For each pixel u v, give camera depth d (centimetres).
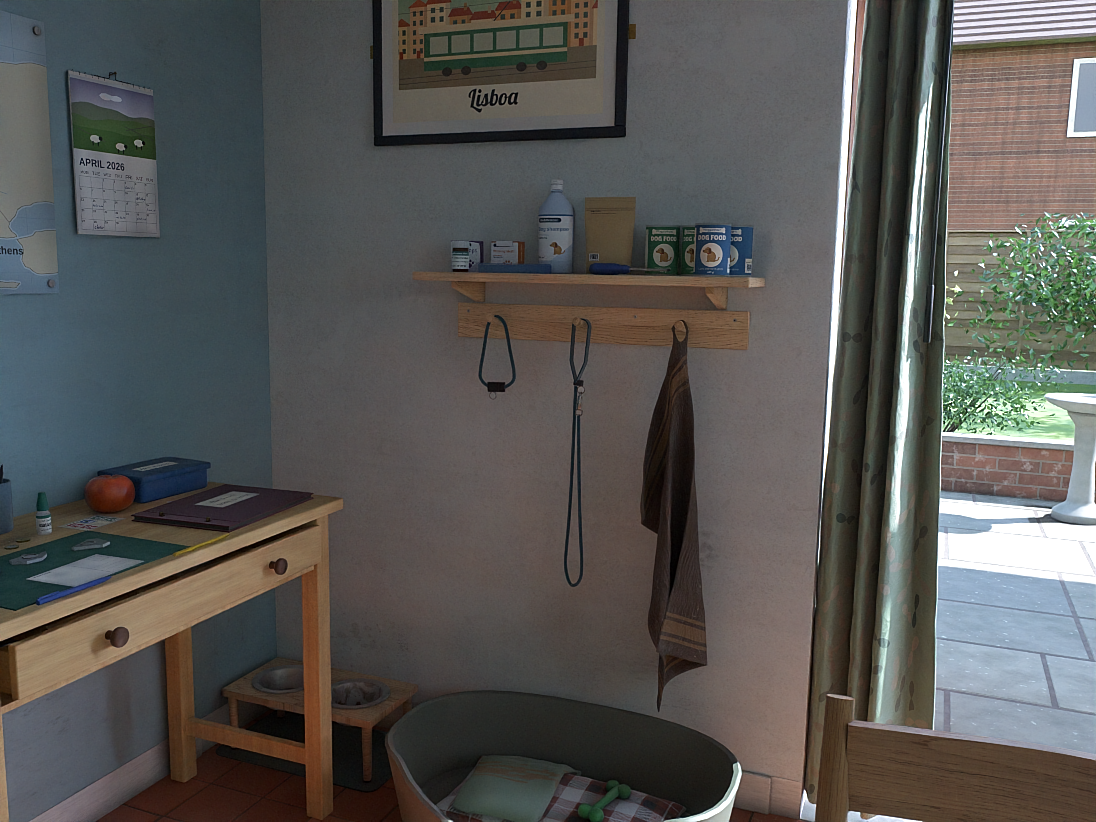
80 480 209.0
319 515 206.5
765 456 216.9
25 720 200.3
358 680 255.3
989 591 390.2
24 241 189.4
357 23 241.7
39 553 168.9
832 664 219.3
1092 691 297.3
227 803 227.7
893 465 205.3
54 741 207.5
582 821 208.3
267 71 253.5
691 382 221.2
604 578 235.7
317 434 262.4
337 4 243.1
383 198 245.3
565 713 238.6
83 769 215.3
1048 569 420.8
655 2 213.2
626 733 232.6
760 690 224.4
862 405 215.9
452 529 250.1
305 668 217.2
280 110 253.5
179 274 231.8
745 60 207.6
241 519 189.6
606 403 229.7
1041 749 79.4
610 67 217.8
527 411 237.7
